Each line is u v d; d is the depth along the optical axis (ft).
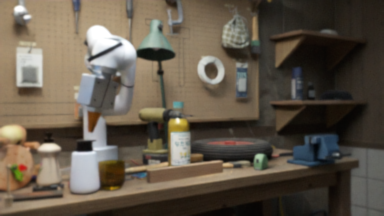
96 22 5.190
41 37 4.793
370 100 7.639
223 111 6.421
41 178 3.745
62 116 4.936
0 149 3.543
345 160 5.355
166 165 4.747
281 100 7.364
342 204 5.344
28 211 2.989
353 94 7.950
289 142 7.489
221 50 6.397
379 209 7.499
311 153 4.988
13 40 4.613
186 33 6.006
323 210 7.229
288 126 7.469
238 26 6.234
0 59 4.534
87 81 3.366
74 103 5.023
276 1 7.287
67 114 4.970
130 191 3.546
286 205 7.441
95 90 3.387
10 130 3.678
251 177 4.303
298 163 4.982
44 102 4.812
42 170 3.758
